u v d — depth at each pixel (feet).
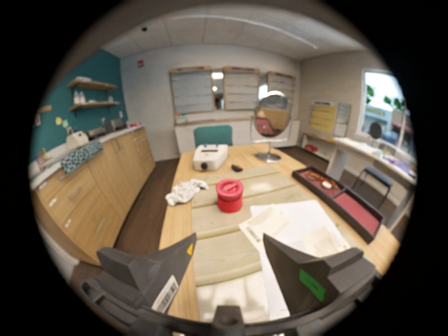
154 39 3.822
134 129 4.569
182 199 1.014
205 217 0.884
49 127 1.147
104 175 2.553
